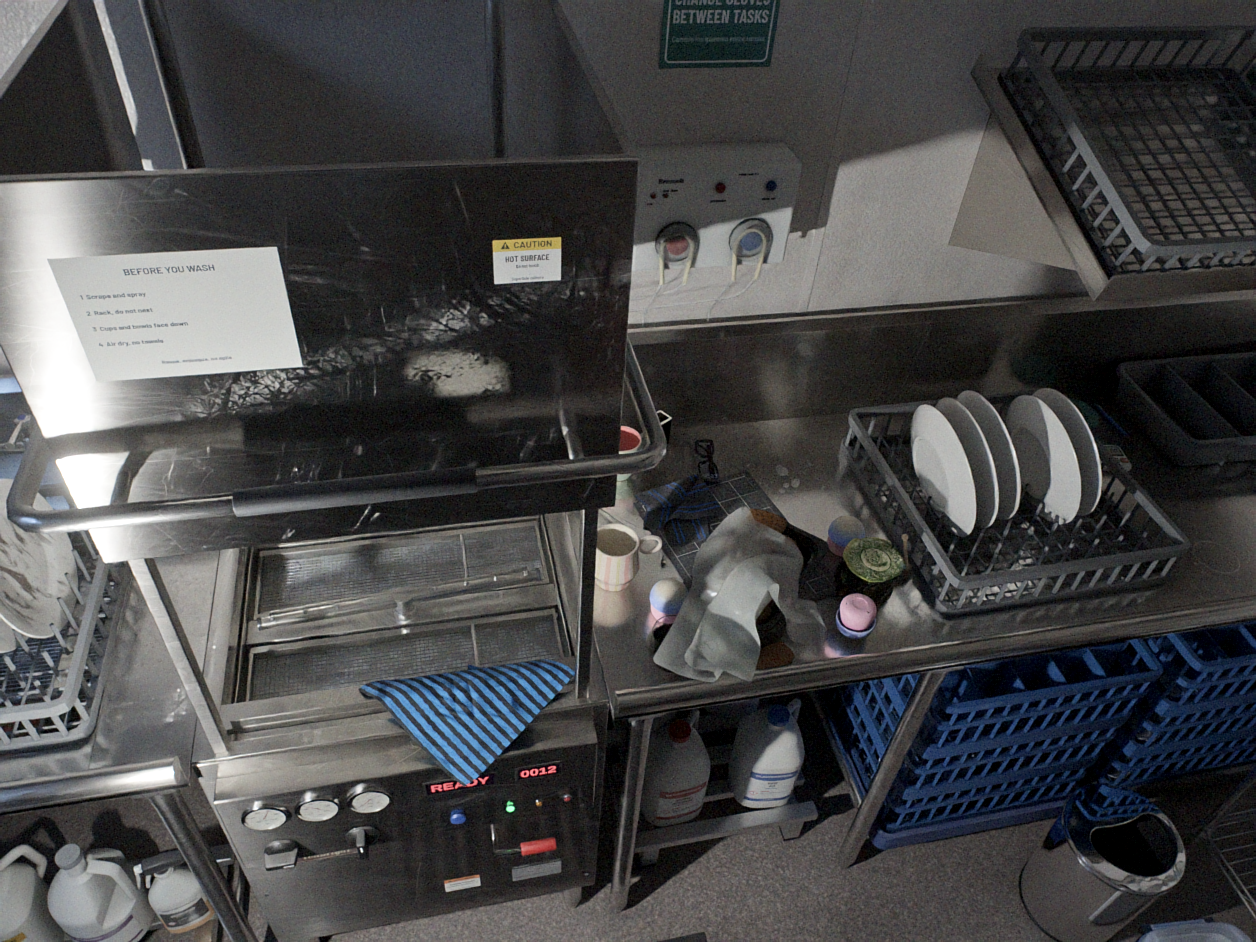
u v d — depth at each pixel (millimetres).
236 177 835
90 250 852
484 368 1032
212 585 1671
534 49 1513
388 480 1027
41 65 1036
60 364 921
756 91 1641
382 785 1483
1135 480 2036
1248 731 2211
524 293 979
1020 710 1895
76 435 979
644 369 1942
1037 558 1842
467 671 1558
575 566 1756
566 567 1752
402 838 1610
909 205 1868
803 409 2118
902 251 1941
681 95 1617
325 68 1465
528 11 1472
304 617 1678
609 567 1659
